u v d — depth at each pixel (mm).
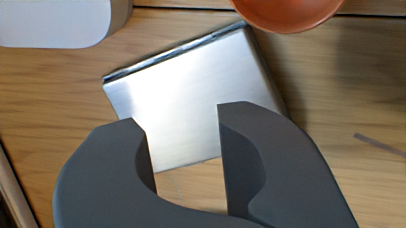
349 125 256
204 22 261
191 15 262
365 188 268
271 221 119
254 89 254
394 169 257
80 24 258
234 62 252
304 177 132
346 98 251
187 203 316
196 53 257
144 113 285
